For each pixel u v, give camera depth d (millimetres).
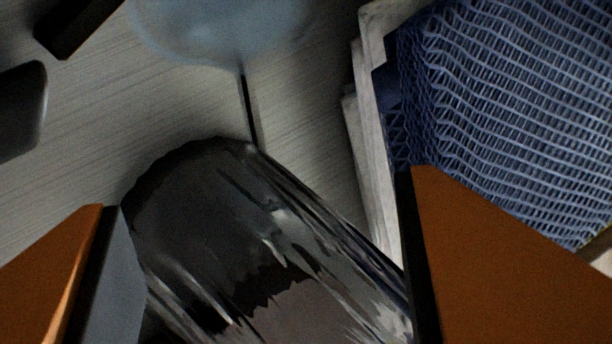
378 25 343
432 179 94
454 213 88
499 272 78
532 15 365
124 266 99
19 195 305
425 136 369
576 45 387
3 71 281
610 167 452
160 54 315
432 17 325
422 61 336
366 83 371
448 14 339
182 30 316
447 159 372
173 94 327
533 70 386
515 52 367
